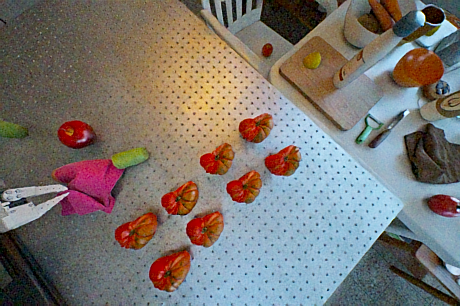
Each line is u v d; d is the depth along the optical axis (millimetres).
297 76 495
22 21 461
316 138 405
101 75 433
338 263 358
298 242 365
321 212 376
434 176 434
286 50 866
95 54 444
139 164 394
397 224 615
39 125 410
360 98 483
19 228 370
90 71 435
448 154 470
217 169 340
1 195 233
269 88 427
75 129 343
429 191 456
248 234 368
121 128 409
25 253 352
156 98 422
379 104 499
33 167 393
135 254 361
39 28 457
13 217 234
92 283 352
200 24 460
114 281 352
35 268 346
